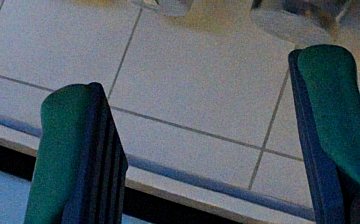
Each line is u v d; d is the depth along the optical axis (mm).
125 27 763
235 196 684
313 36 617
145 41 752
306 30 609
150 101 733
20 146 771
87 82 760
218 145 700
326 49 168
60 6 794
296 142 678
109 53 761
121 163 184
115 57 757
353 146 146
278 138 684
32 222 148
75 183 154
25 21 803
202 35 734
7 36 805
